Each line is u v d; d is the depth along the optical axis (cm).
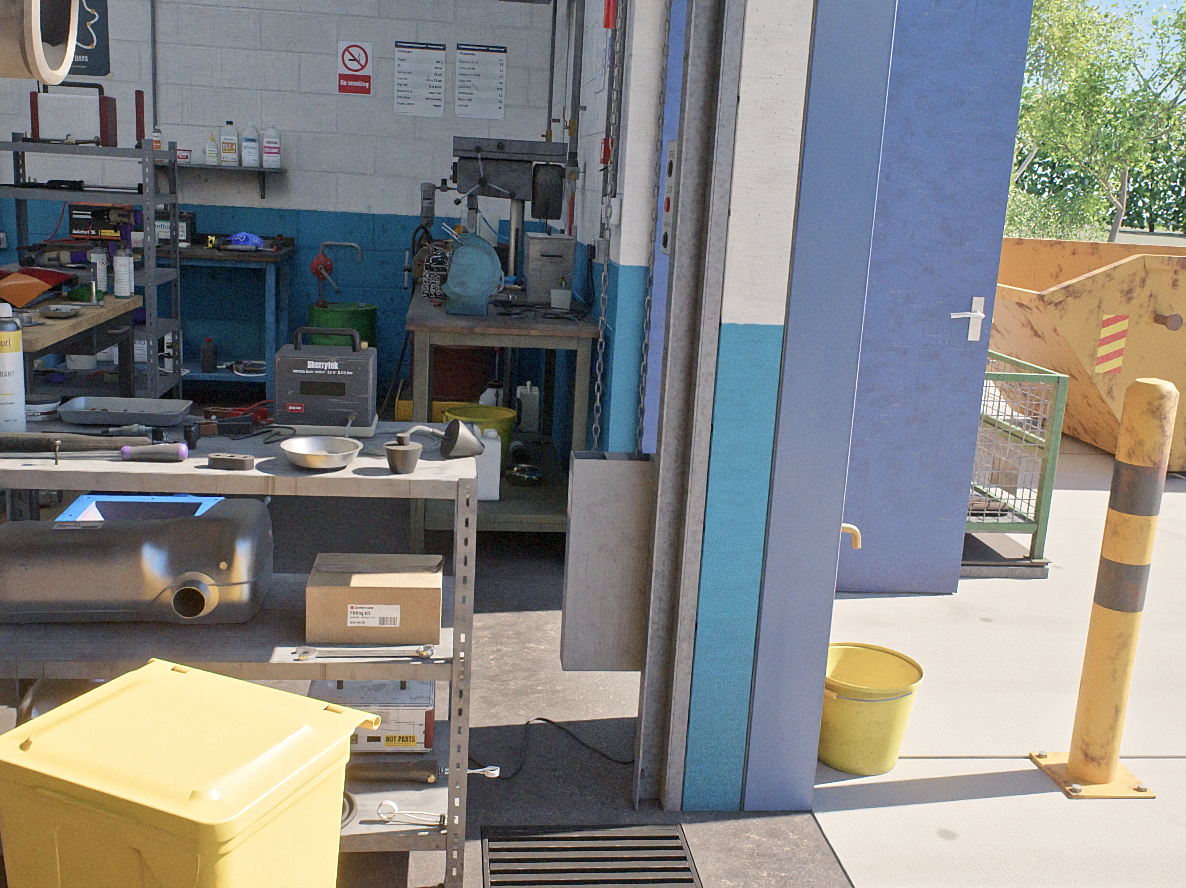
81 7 664.4
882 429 406.9
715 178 236.9
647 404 400.4
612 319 405.8
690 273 246.2
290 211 701.3
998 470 482.1
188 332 710.2
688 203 242.9
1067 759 300.7
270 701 175.8
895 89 381.8
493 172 554.3
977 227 394.8
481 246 407.8
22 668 213.0
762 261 241.7
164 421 238.8
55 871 156.7
